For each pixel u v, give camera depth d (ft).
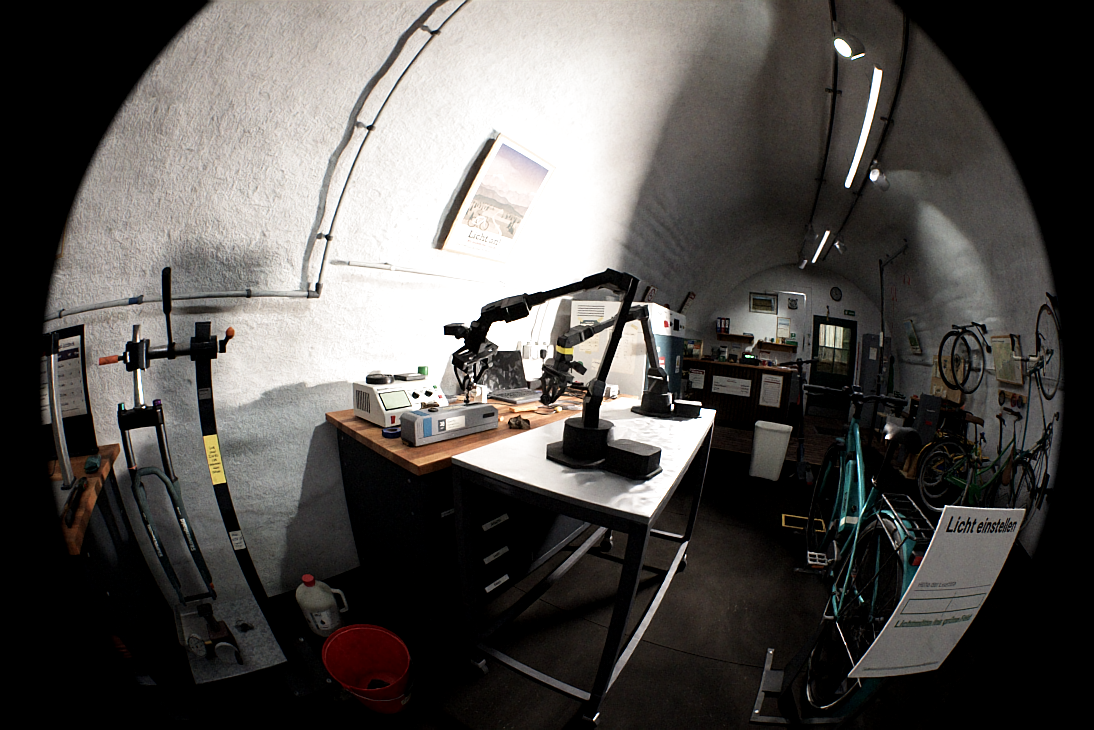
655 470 2.486
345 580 4.210
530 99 3.819
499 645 3.565
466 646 3.462
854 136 4.538
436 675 2.858
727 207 9.907
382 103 2.669
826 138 5.304
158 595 1.076
